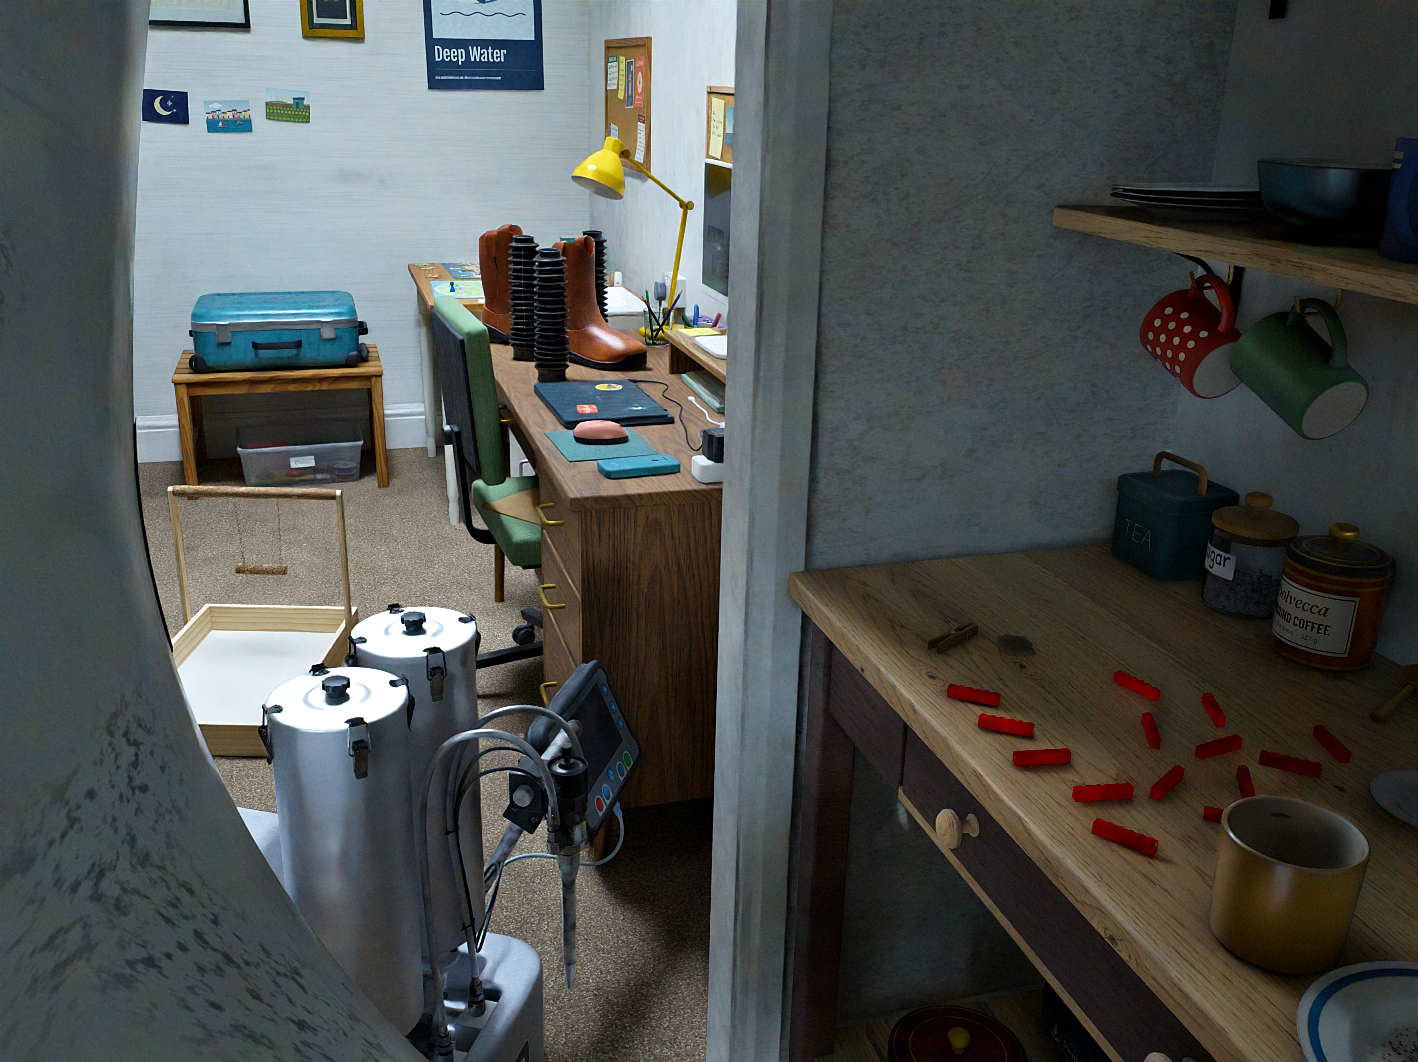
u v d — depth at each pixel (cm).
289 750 140.5
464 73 461.2
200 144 444.4
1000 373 150.8
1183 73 145.0
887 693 122.9
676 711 230.3
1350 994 78.7
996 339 149.2
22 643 11.7
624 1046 195.0
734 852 163.0
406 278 478.9
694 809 258.2
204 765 13.9
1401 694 118.1
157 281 454.6
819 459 147.6
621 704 226.6
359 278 474.0
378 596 357.9
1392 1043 76.2
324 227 464.8
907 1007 179.5
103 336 14.3
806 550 151.0
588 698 208.7
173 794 12.7
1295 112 137.0
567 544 227.0
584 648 220.9
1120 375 155.7
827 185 137.3
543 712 165.8
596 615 219.5
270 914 13.0
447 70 459.3
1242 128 144.9
